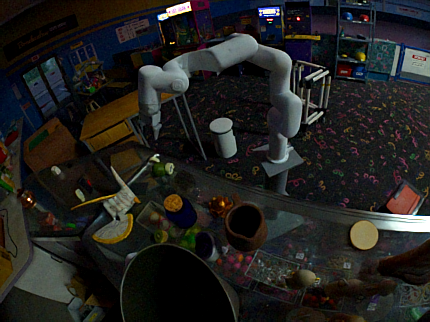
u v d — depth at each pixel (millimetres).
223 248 559
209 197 1669
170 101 3628
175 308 254
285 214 1355
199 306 272
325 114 2201
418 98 2110
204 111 3053
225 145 1954
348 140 1879
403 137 1610
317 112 2169
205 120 2821
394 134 1706
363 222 413
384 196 1159
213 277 333
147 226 702
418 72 2319
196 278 346
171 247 273
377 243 816
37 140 1256
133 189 731
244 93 3337
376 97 2446
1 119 2390
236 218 497
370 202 1178
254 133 2361
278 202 596
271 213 1256
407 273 181
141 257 256
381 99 2368
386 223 381
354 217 454
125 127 1399
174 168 833
